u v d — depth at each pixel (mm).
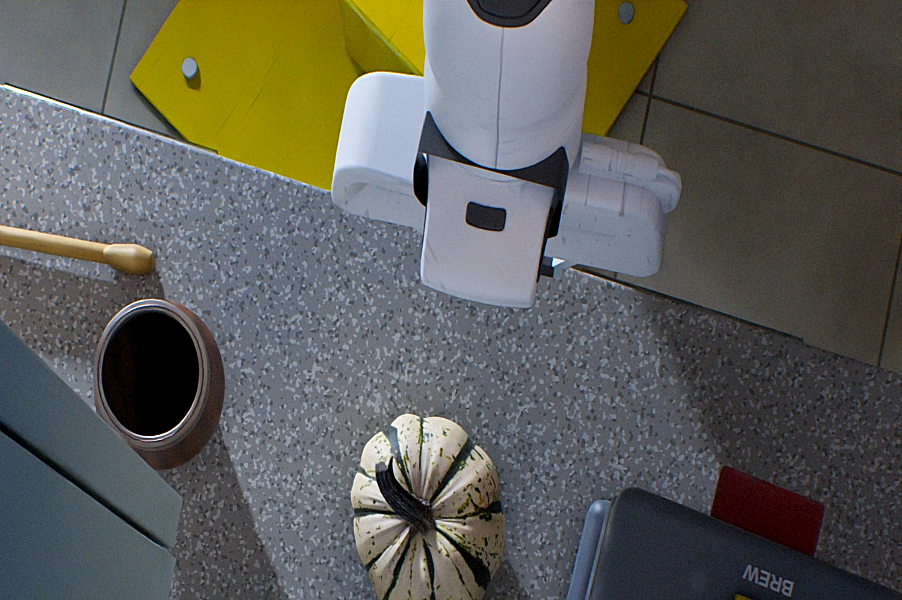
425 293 1421
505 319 1416
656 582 1095
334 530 1412
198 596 1414
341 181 1216
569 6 1007
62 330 1432
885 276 2304
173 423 1411
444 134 1113
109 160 1439
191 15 2355
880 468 1395
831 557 1393
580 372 1411
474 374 1415
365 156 1197
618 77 2323
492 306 1418
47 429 585
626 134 2331
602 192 1183
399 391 1417
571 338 1413
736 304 2310
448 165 1125
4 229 1428
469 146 1103
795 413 1401
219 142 2342
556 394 1411
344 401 1418
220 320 1427
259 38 2349
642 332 1411
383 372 1418
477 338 1417
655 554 1096
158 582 843
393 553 1340
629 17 2317
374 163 1195
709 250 2316
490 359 1415
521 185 1120
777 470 1399
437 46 1048
